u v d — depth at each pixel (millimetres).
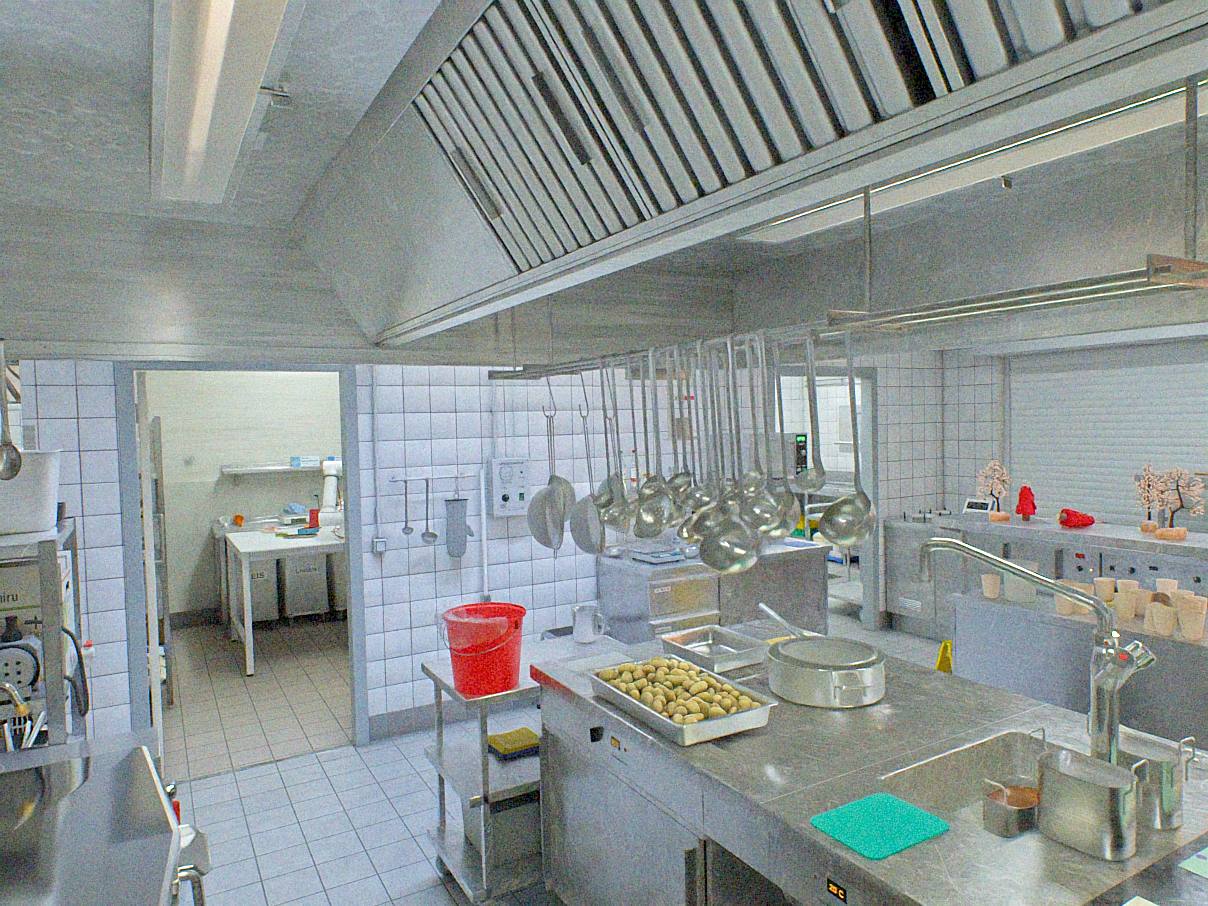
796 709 2245
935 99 740
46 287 2218
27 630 2286
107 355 2259
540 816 2842
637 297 3206
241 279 2468
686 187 1076
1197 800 1646
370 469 4326
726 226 1108
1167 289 1104
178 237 2379
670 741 2009
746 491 1738
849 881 1459
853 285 2870
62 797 1724
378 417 4340
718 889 1929
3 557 2107
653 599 4545
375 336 2564
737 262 3244
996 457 6339
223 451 7117
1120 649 1498
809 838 1545
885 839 1515
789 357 3113
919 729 2083
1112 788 1424
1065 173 2125
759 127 935
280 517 7139
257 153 1825
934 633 6103
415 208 1742
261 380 7262
